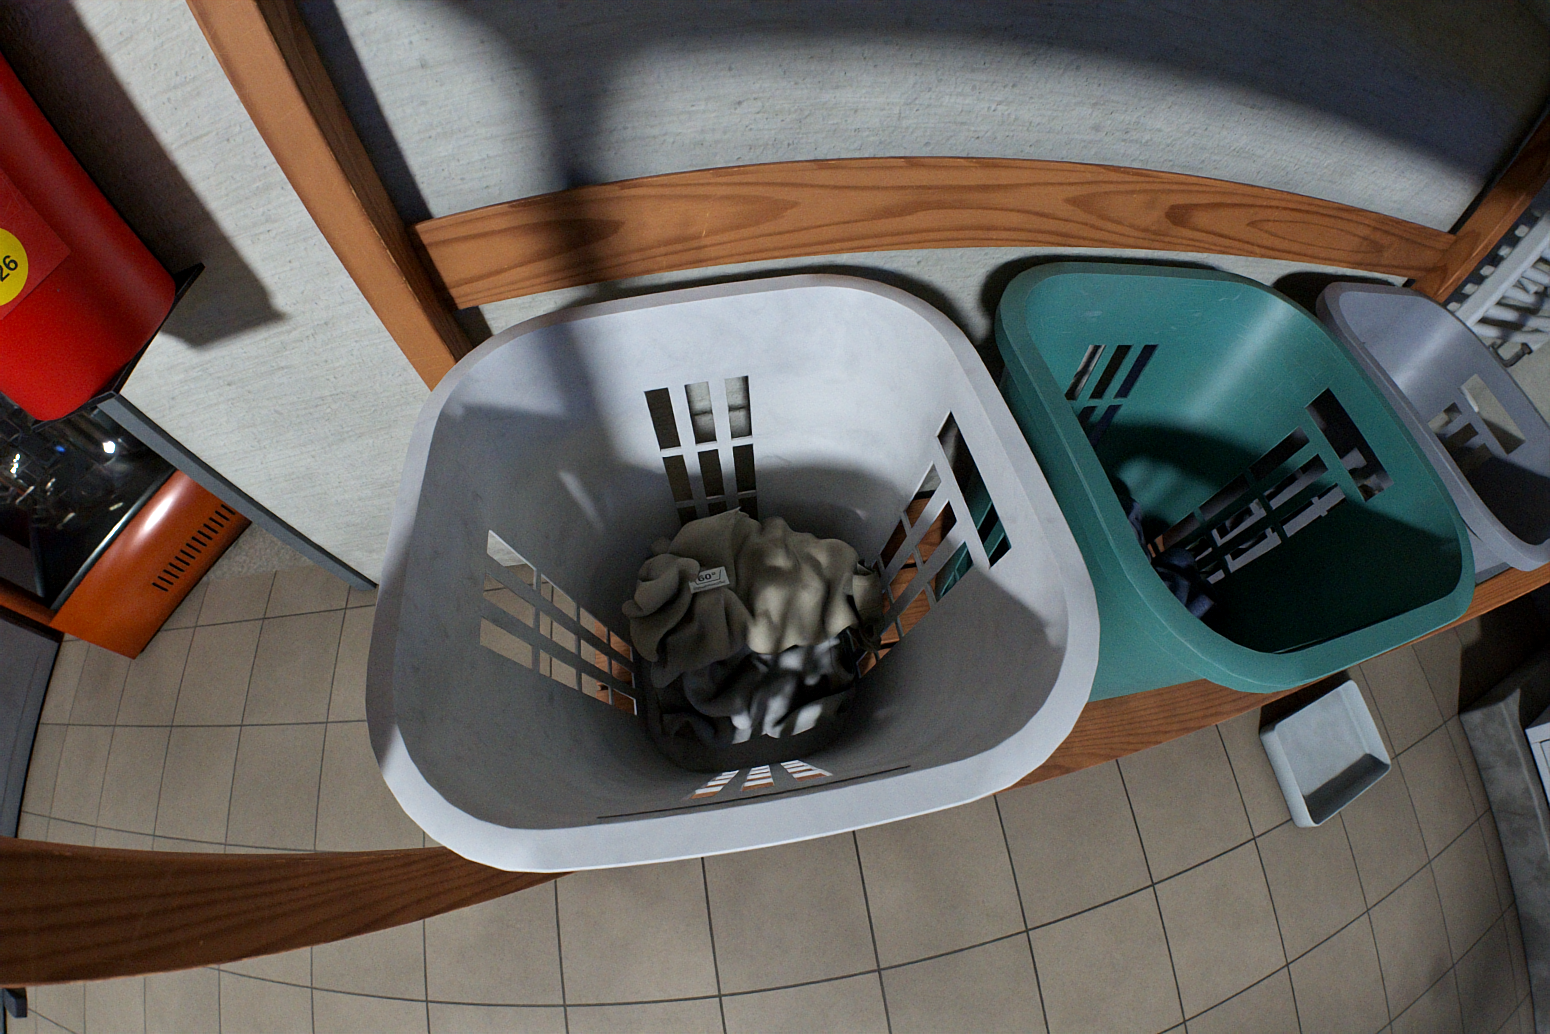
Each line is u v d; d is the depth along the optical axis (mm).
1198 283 385
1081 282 385
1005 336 344
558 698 415
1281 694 602
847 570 468
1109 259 453
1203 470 518
